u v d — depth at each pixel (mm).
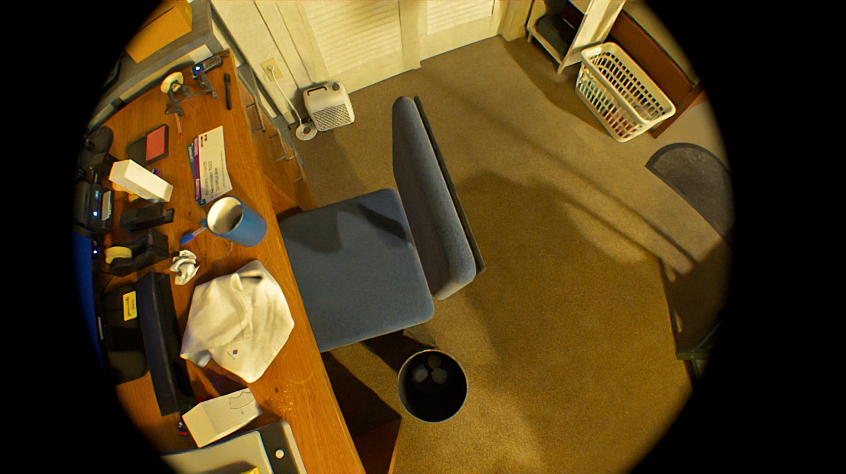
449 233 445
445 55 1701
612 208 1329
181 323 560
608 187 1364
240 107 729
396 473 1054
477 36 1679
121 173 530
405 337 1219
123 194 677
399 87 1643
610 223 1307
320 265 883
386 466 704
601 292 1214
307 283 867
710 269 1191
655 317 1157
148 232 569
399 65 1610
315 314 836
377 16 1298
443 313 1239
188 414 378
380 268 867
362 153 1519
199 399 482
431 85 1631
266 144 940
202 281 586
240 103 734
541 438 1054
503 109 1546
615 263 1247
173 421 497
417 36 1478
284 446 448
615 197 1345
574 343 1159
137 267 584
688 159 1381
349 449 471
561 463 1014
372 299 839
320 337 814
